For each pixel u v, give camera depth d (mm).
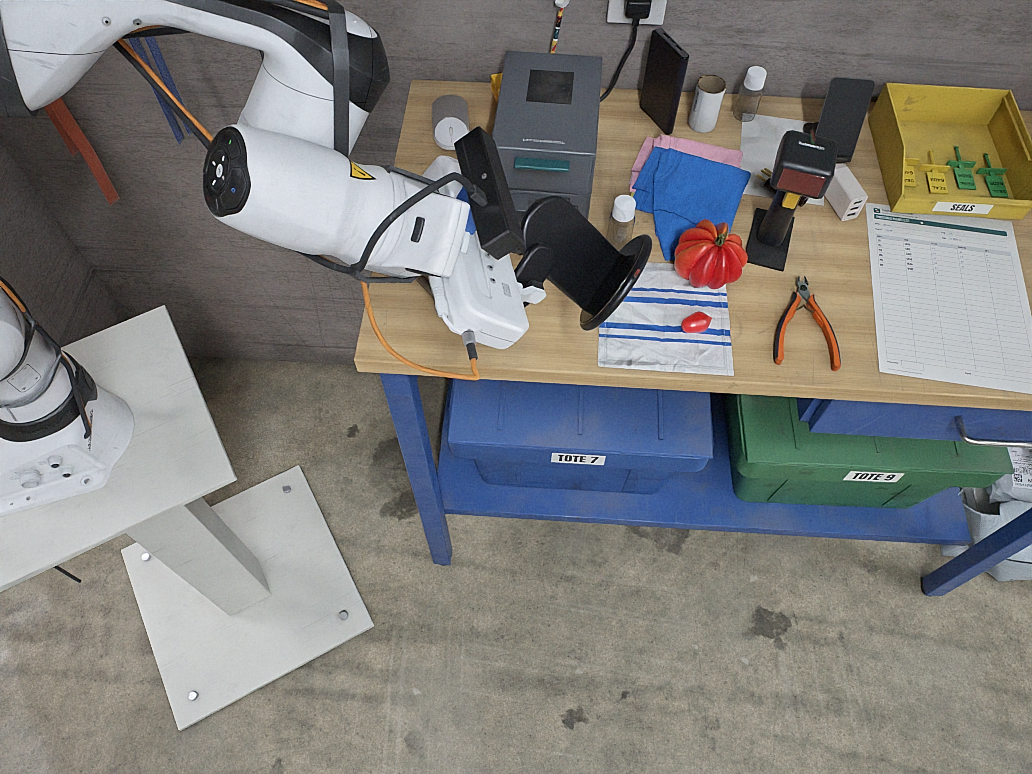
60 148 1455
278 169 574
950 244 1085
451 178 618
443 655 1690
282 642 1692
